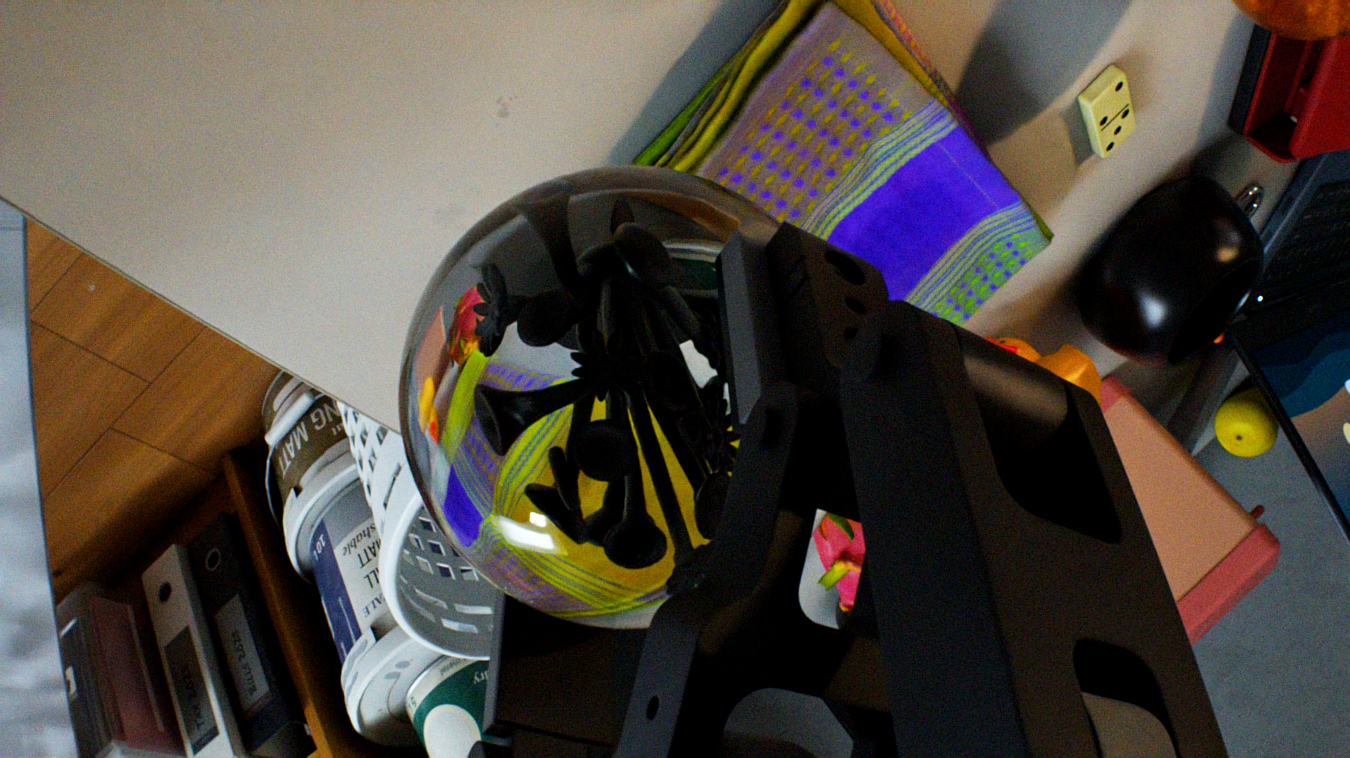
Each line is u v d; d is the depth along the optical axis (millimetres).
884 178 358
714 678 90
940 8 329
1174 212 493
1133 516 83
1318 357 736
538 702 164
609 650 180
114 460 1153
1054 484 90
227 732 1021
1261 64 465
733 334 123
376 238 271
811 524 97
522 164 282
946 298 442
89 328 1012
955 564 69
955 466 73
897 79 316
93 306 998
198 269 245
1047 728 59
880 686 98
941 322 87
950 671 66
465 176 274
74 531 1188
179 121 215
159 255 235
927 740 65
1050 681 62
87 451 1119
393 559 674
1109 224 514
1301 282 761
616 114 288
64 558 1207
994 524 70
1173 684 69
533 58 259
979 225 415
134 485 1199
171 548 1177
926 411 79
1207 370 767
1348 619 907
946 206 391
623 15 265
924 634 70
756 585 94
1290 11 301
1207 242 485
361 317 288
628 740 96
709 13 280
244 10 206
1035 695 60
